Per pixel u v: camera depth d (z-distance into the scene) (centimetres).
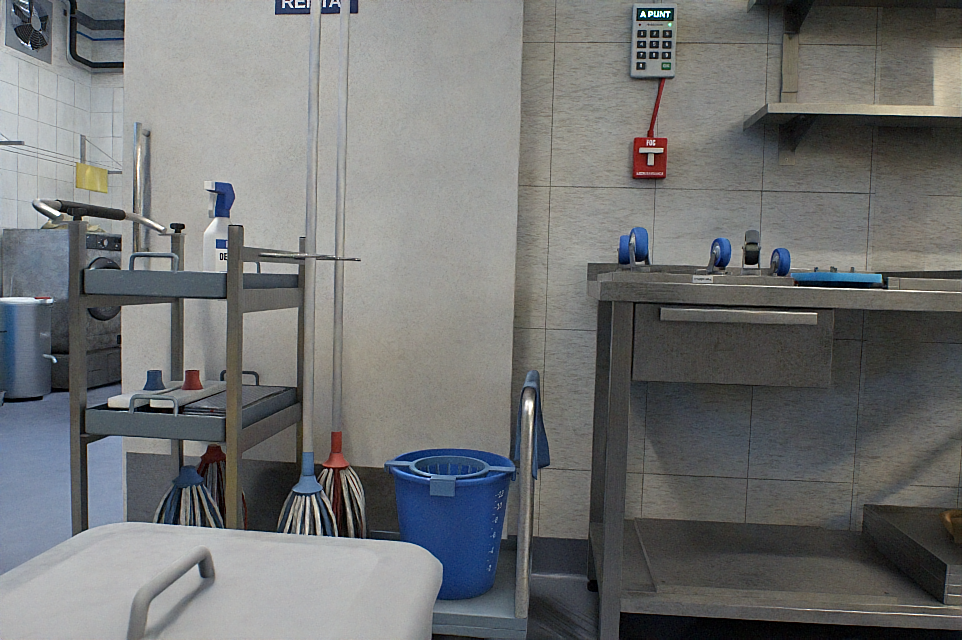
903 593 150.4
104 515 241.0
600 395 191.0
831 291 135.9
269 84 198.0
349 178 197.2
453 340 196.8
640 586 152.2
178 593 61.9
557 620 177.1
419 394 198.5
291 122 198.0
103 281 146.8
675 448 197.9
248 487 204.7
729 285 137.7
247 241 201.0
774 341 140.3
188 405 155.0
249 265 201.3
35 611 57.3
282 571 67.4
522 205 198.4
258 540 75.2
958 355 189.3
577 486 201.1
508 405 196.3
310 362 153.5
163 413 156.5
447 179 194.7
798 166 190.8
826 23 188.1
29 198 501.5
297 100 197.5
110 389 492.4
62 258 469.7
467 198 194.4
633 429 198.7
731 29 190.5
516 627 141.6
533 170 197.6
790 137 189.3
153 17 200.3
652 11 189.6
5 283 474.7
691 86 192.4
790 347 140.0
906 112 165.4
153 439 206.9
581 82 195.1
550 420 200.8
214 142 200.4
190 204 202.1
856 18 187.3
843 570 157.9
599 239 196.9
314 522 152.9
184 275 145.0
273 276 168.5
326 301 199.7
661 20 189.5
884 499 193.0
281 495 203.9
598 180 196.1
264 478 204.1
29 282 472.9
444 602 153.0
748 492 196.6
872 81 187.7
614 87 194.3
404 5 193.3
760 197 192.2
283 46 197.1
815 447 194.2
